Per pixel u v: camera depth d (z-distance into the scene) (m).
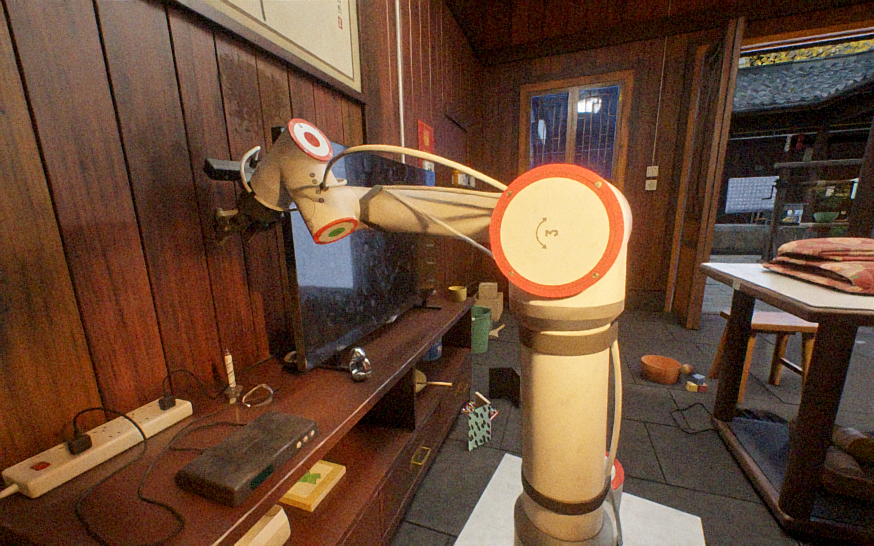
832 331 0.932
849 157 8.231
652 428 1.606
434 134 2.389
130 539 0.470
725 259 6.851
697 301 2.837
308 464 0.628
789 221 7.129
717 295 4.035
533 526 0.402
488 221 0.509
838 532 1.017
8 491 0.539
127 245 0.745
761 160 8.803
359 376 0.912
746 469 1.283
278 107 1.108
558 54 3.297
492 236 0.340
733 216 9.232
